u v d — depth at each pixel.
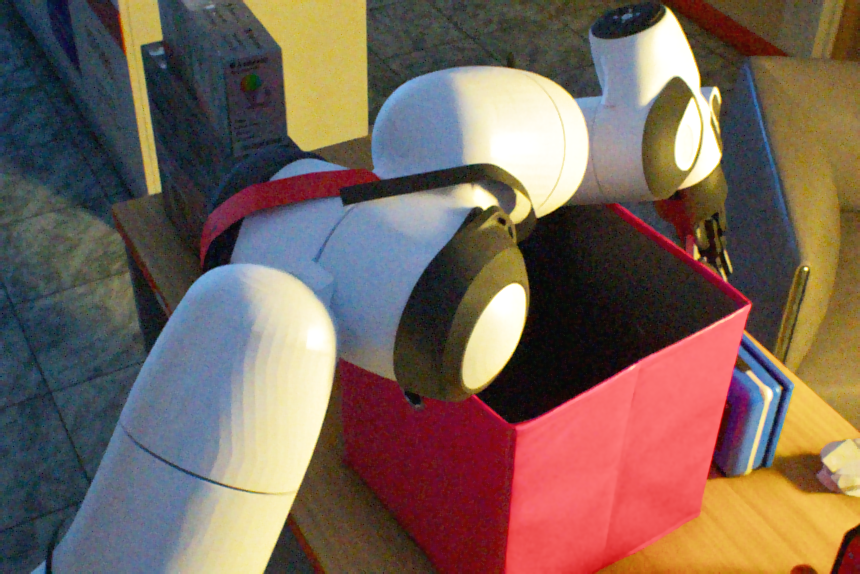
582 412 0.964
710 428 1.125
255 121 1.239
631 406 1.016
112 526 0.642
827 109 2.334
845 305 2.166
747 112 2.287
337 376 1.361
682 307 1.125
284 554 1.652
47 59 3.765
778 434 1.231
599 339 1.252
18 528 2.325
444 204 0.718
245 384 0.631
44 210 3.140
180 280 1.487
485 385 0.722
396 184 0.717
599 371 1.274
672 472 1.124
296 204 0.716
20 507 2.366
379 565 1.157
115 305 2.850
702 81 3.764
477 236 0.695
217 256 0.726
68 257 2.988
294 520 1.201
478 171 0.725
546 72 3.783
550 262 1.278
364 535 1.185
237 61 1.189
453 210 0.714
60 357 2.705
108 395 2.615
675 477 1.132
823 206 2.052
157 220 1.583
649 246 1.131
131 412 0.653
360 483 1.237
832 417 1.330
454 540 1.075
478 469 0.983
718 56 3.895
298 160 0.753
